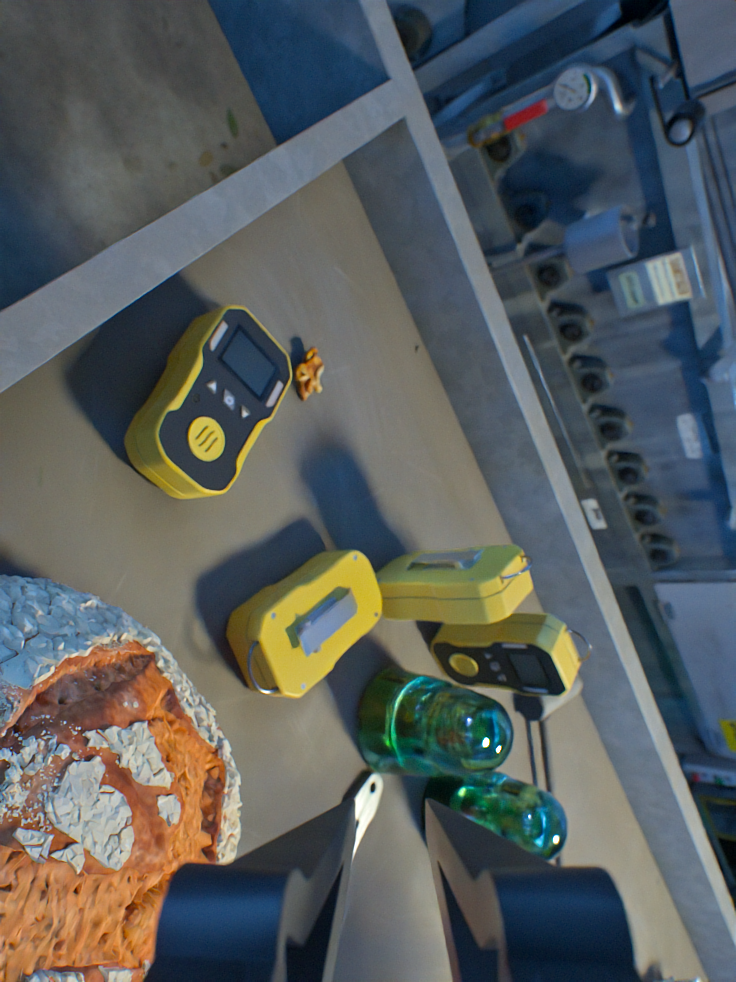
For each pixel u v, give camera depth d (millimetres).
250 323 436
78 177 1174
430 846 173
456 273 591
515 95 1189
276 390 449
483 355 626
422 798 601
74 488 386
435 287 608
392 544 595
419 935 585
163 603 424
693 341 1377
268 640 438
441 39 1224
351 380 570
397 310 624
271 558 491
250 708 468
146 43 1295
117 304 336
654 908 979
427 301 621
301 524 516
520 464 680
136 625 332
